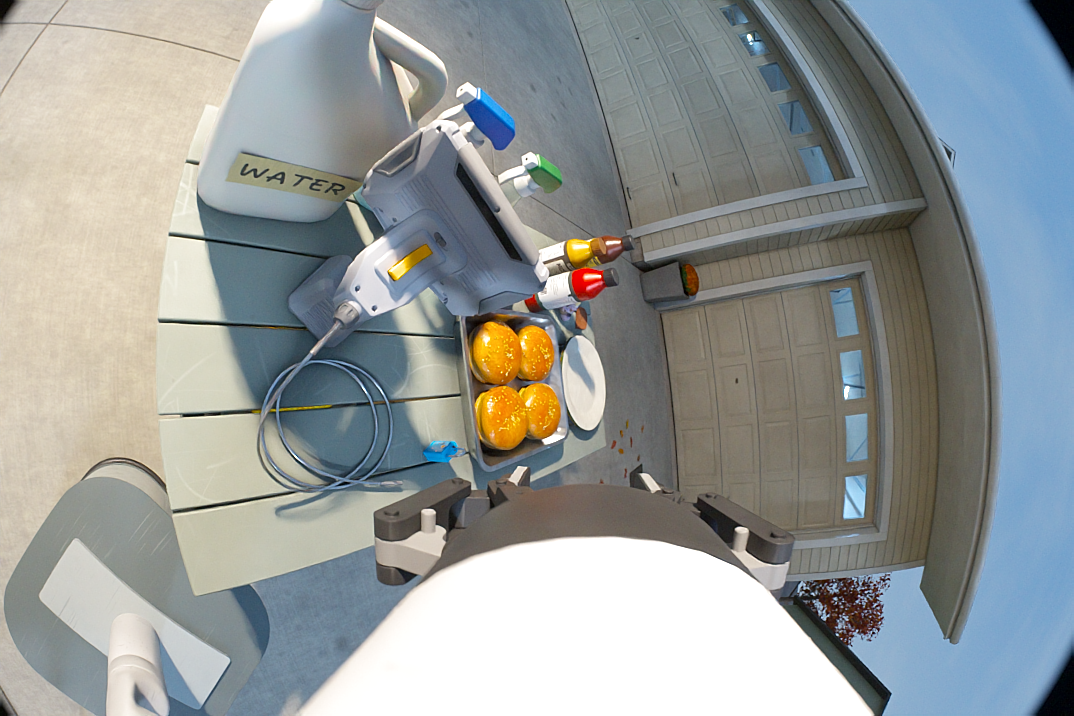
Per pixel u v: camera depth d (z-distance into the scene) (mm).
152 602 316
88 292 437
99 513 286
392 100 242
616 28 3698
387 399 454
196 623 368
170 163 593
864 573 2432
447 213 266
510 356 590
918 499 2168
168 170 592
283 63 156
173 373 248
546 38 2937
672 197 3498
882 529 2383
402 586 1055
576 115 3086
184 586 376
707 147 3230
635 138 3698
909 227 2228
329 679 748
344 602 877
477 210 259
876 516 2560
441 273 303
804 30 2143
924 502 2118
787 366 3347
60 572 186
